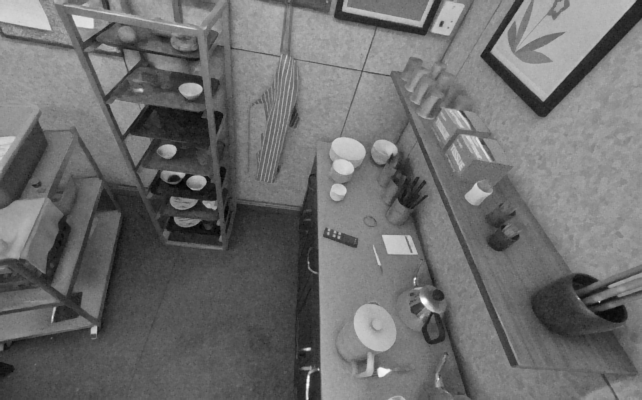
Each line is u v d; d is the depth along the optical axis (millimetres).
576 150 678
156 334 1599
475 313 931
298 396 1334
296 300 1859
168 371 1494
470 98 1008
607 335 559
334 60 1348
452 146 853
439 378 861
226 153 1828
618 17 616
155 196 2178
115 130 1206
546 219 731
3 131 1276
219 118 1478
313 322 1158
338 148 1545
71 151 1354
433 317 938
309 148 1775
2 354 1388
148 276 1806
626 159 579
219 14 1048
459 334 992
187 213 1779
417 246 1265
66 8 854
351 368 896
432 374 923
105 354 1499
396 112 1557
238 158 1859
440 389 825
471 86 1093
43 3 1187
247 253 2028
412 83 1138
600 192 618
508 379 783
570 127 699
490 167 767
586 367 509
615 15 623
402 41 1274
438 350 977
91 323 1474
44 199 1133
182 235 2040
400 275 1151
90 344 1517
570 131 698
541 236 716
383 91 1463
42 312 1471
